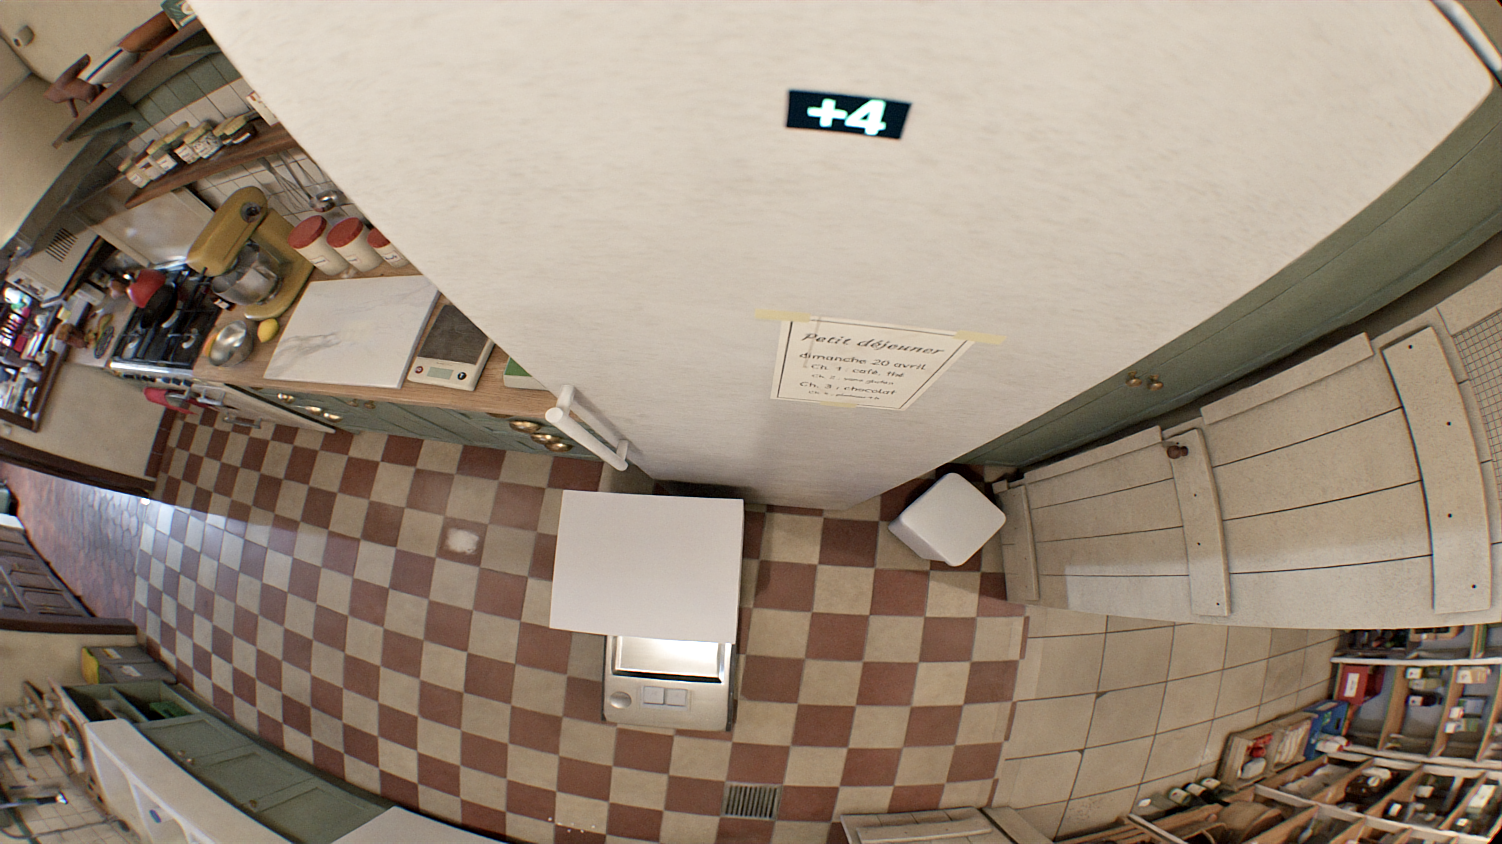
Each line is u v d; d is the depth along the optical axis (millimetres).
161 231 962
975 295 304
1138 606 919
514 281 344
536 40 140
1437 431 252
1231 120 117
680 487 1471
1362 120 74
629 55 151
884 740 1419
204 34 305
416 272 1074
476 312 401
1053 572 1315
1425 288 288
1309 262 371
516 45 141
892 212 237
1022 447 1429
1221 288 231
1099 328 315
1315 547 472
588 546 1114
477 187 236
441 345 951
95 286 1146
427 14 117
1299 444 530
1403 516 307
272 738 1280
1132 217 198
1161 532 881
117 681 908
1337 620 387
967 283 292
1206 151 139
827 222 253
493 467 1801
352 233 953
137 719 798
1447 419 235
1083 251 236
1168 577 836
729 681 1429
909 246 264
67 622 889
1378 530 350
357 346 973
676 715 1358
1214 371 735
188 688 1303
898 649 1550
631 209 256
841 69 152
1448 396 232
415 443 1836
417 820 1102
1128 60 112
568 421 580
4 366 1027
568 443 1399
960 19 117
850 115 175
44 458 936
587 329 423
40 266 597
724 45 145
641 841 1251
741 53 148
